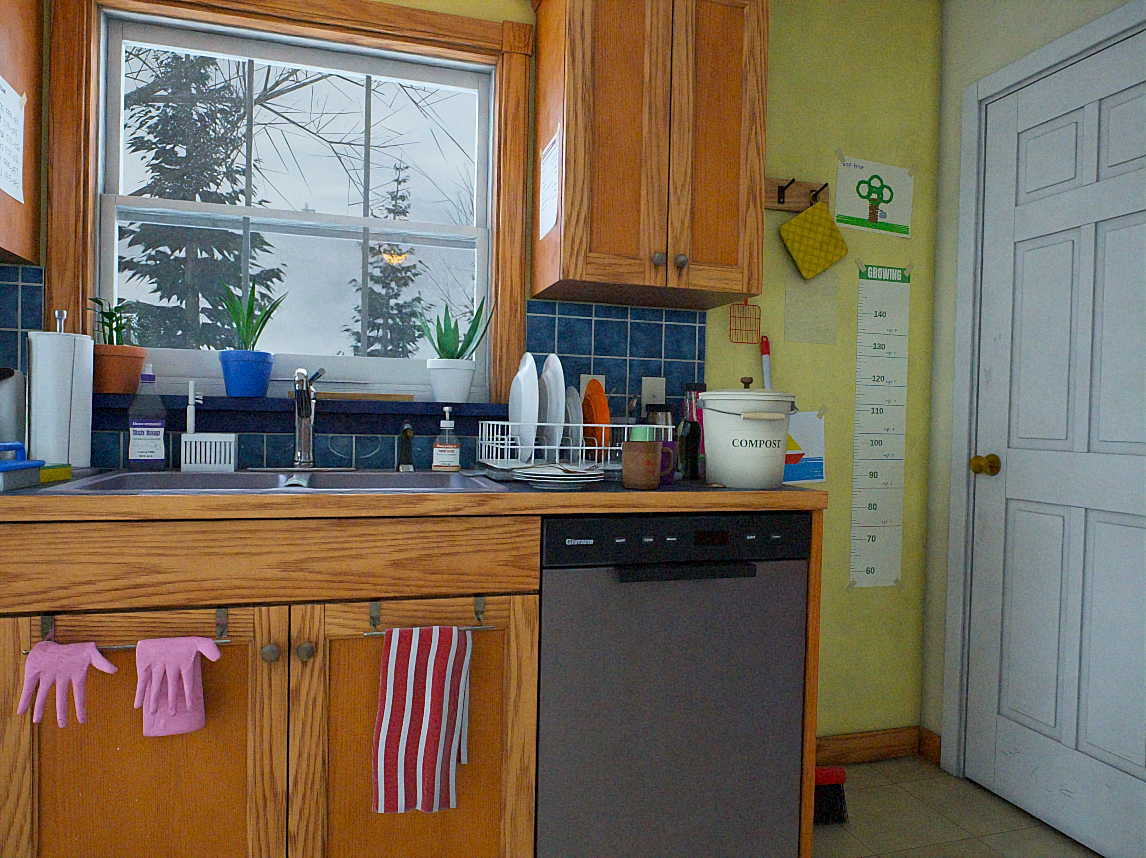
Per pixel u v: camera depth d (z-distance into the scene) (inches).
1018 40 84.85
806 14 90.40
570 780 59.84
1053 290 80.51
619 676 60.79
